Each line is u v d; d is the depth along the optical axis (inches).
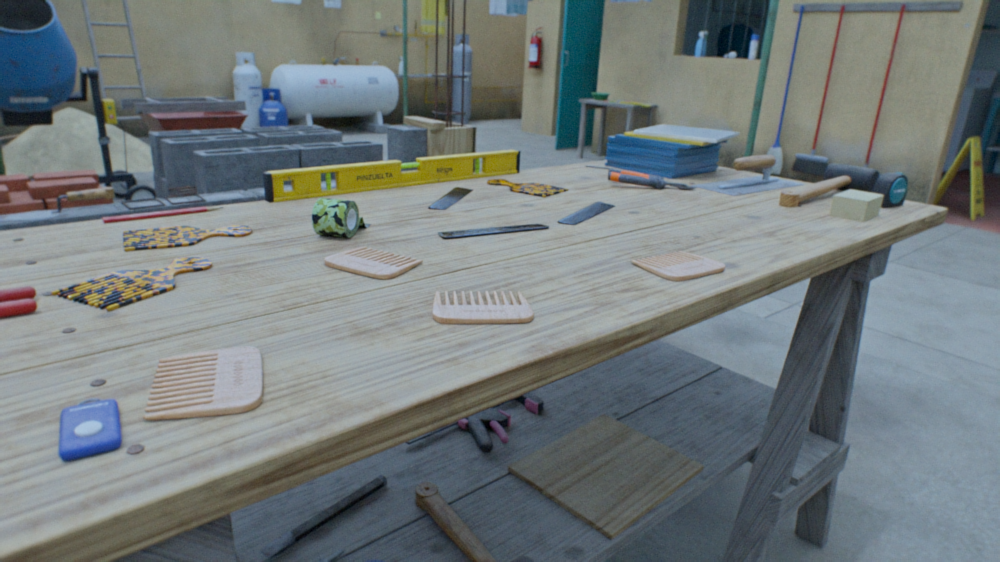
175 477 17.32
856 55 206.55
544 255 36.99
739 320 118.01
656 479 49.09
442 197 48.92
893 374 100.29
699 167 63.58
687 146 59.06
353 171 49.34
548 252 37.56
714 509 68.82
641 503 46.42
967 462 78.96
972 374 101.43
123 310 27.37
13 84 141.51
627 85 274.74
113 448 18.19
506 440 52.59
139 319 26.59
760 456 52.89
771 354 105.16
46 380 21.74
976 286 141.76
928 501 71.63
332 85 305.63
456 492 47.43
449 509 43.75
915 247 169.47
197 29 286.71
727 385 64.45
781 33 222.78
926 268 152.60
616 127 283.28
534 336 26.66
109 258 33.41
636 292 31.98
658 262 35.99
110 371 22.49
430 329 26.87
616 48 275.38
